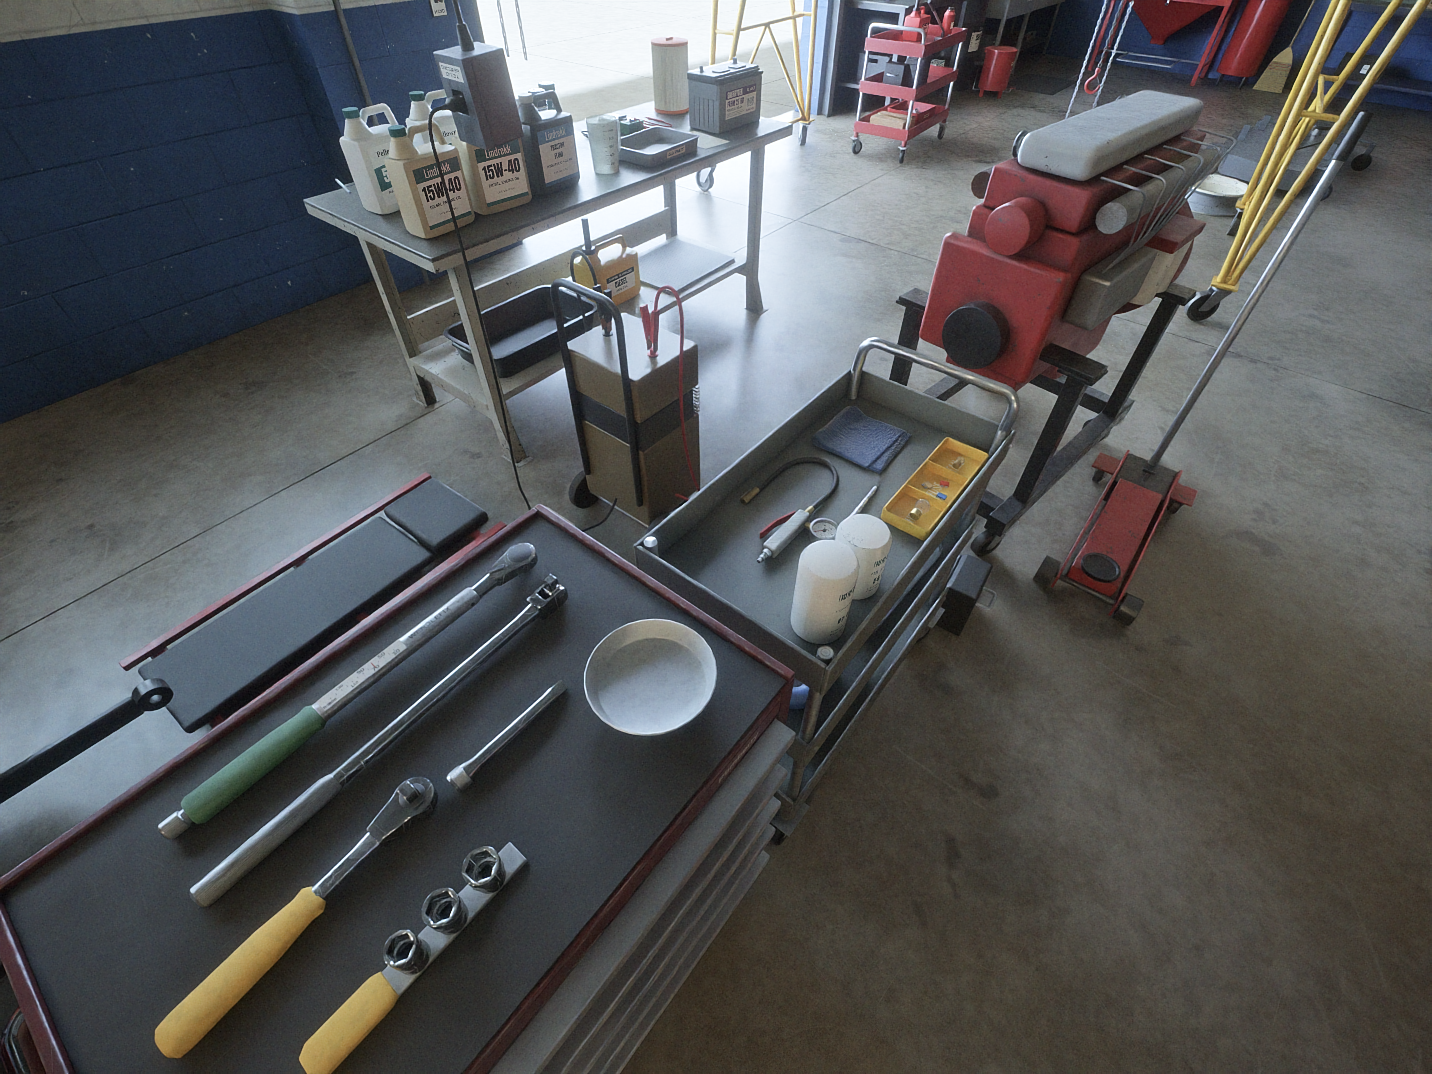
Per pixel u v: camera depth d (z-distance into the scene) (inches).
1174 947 53.91
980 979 52.29
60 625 75.65
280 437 101.04
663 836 24.94
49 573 81.21
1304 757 65.74
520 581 33.56
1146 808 62.05
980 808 61.96
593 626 31.62
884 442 56.18
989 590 74.60
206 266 115.08
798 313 130.81
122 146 99.44
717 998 51.27
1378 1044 49.29
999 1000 51.30
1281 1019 50.43
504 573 32.30
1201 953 53.60
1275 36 275.43
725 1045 49.19
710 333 124.81
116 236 103.73
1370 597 80.58
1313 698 70.52
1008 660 73.68
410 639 29.71
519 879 23.67
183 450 98.61
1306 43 270.91
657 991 33.58
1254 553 85.69
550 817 25.24
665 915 28.50
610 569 34.19
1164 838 60.10
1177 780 64.00
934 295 72.20
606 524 88.31
